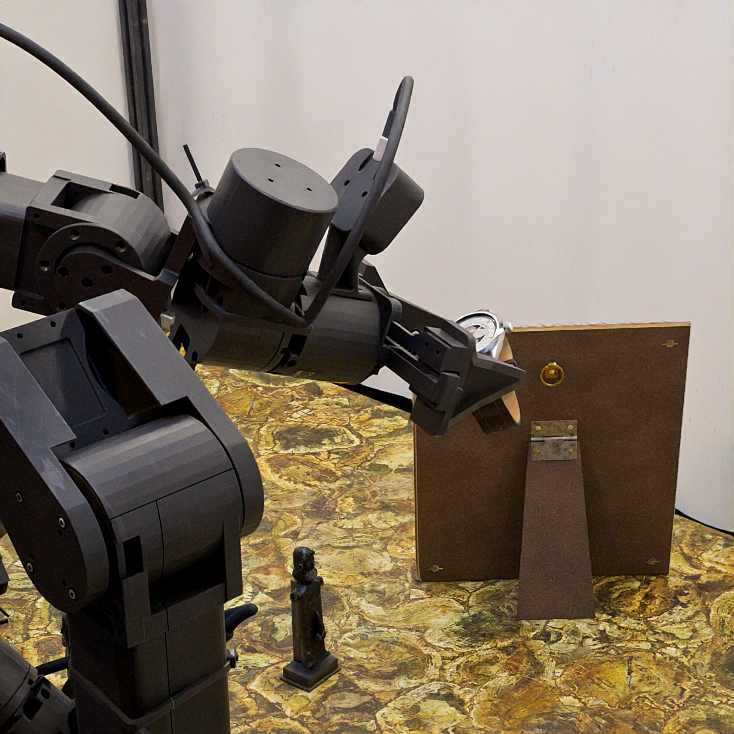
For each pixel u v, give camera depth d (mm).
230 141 1798
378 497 1583
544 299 1588
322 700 1318
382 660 1361
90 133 1830
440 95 1586
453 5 1539
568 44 1481
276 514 1563
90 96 932
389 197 998
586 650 1364
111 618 719
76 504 693
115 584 708
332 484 1607
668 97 1419
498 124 1540
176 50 1813
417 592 1444
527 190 1551
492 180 1564
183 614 732
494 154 1554
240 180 945
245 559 1498
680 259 1465
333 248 1019
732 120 1378
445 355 997
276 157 985
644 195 1464
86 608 765
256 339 985
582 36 1467
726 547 1491
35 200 971
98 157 1844
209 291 974
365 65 1634
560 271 1570
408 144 1638
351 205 1008
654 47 1409
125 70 1817
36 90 1767
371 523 1544
